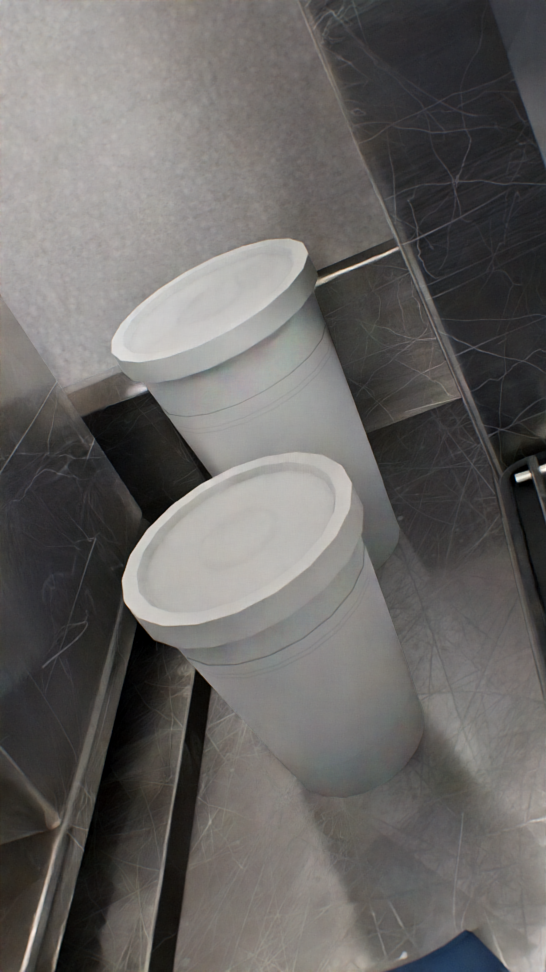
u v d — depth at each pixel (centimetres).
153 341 46.3
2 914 40.1
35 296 61.4
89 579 51.3
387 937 35.5
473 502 52.4
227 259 50.2
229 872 40.7
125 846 44.3
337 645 36.5
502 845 36.3
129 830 45.0
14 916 39.8
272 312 43.0
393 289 57.6
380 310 58.4
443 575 49.0
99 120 55.6
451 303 38.1
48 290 61.2
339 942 36.2
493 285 37.6
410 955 34.6
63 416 54.7
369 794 40.6
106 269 60.2
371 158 35.4
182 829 45.0
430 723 42.1
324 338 46.6
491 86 33.9
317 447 47.1
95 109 55.3
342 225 58.0
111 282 60.7
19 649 43.6
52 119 55.7
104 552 53.8
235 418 45.3
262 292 45.1
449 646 45.1
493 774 38.8
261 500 39.4
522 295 37.8
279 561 35.6
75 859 42.3
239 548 37.1
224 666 36.4
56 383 55.3
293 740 38.8
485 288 37.7
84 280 60.7
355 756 39.5
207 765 46.0
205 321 45.4
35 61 54.2
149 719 50.3
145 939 40.0
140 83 54.4
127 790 47.0
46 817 41.9
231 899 39.7
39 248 59.8
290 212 57.8
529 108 27.9
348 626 36.6
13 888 41.0
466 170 35.4
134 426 60.9
